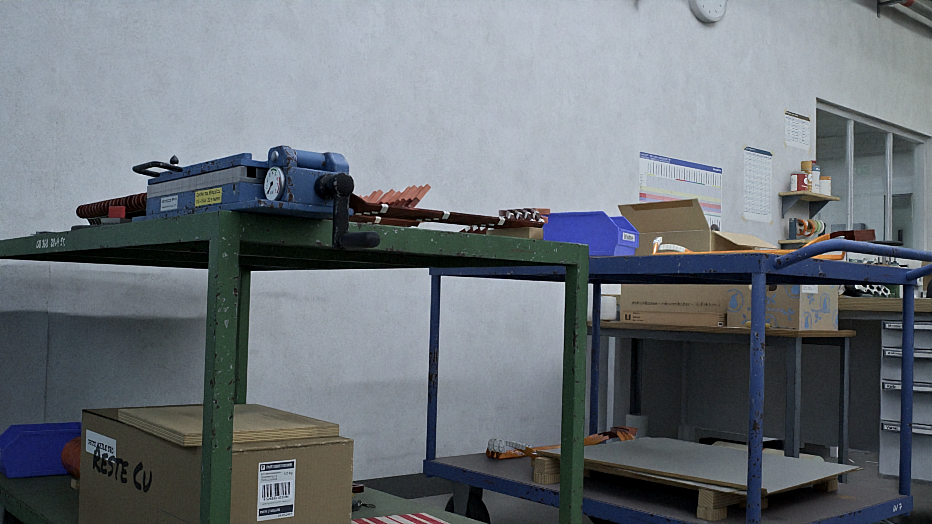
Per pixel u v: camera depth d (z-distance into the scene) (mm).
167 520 1587
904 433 2535
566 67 4292
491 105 3986
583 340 1927
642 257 2301
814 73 5760
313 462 1588
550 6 4228
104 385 2906
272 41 3304
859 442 3964
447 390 3812
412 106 3709
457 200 3857
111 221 1920
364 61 3561
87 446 1896
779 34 5499
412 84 3710
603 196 4450
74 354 2846
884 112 6380
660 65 4748
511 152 4059
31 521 2101
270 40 3299
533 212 1948
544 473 2568
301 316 3372
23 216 2745
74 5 2853
